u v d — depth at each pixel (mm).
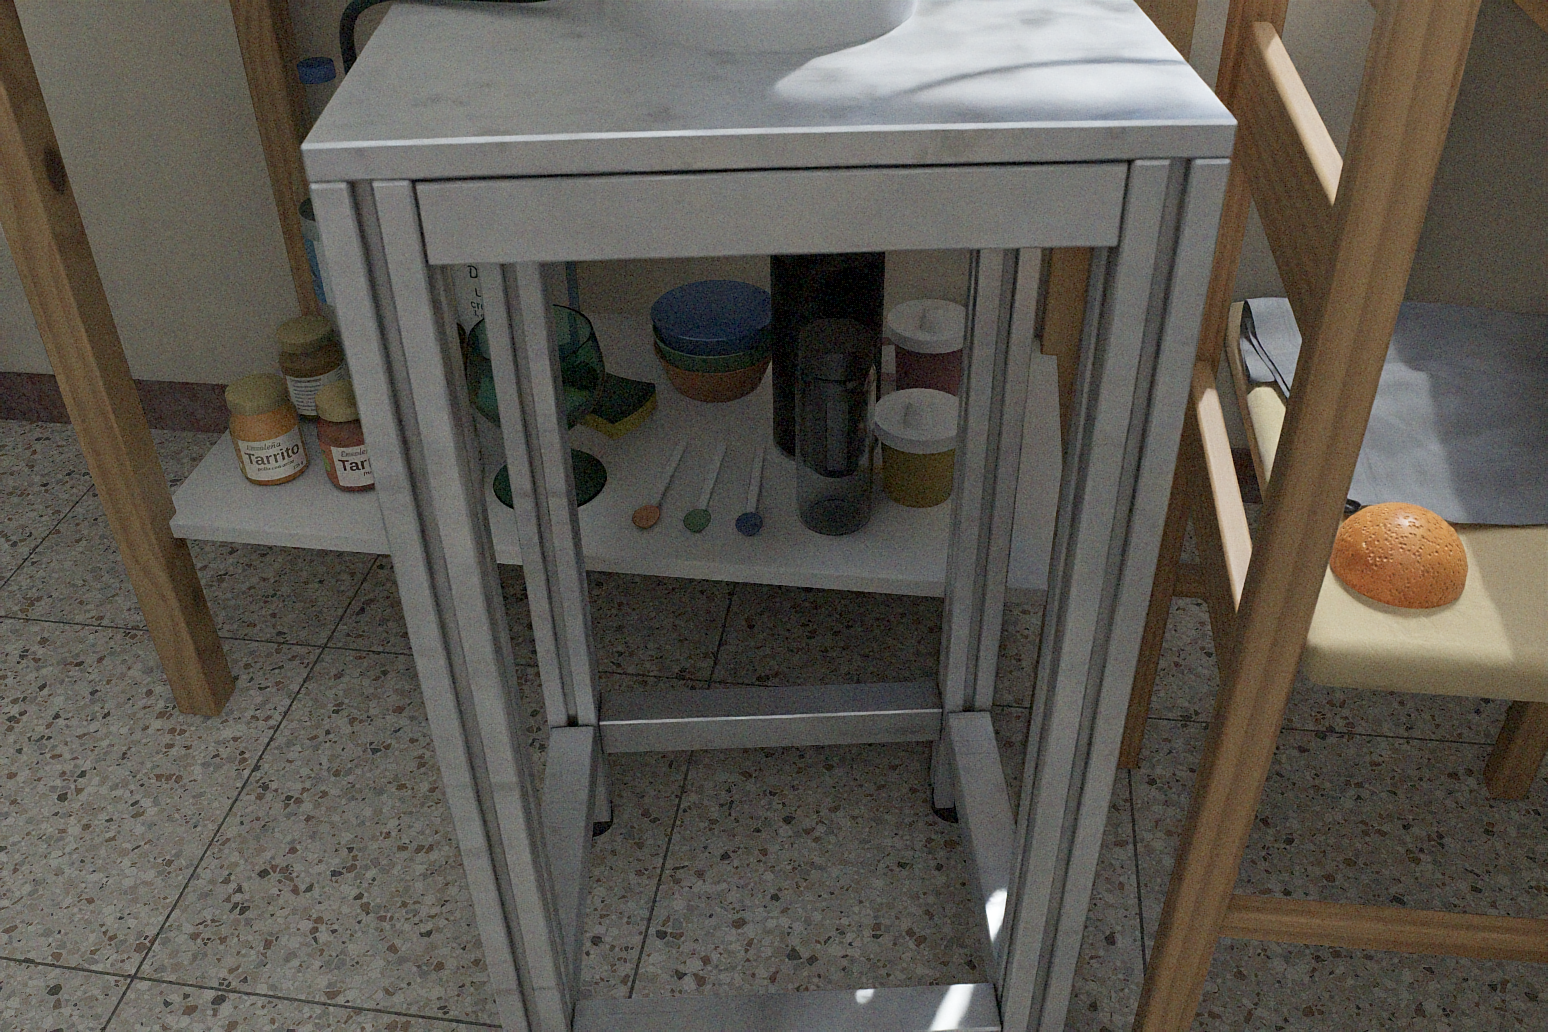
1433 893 1136
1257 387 907
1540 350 925
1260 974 1077
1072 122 527
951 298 1489
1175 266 565
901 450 1169
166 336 1657
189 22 1413
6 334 1687
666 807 1226
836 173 536
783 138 525
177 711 1327
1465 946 845
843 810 1221
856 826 1206
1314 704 1318
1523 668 693
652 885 1156
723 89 558
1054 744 729
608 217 543
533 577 1022
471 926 1124
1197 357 997
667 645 1398
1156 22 822
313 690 1350
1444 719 1299
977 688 1109
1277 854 1173
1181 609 1434
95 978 1082
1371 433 833
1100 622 688
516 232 545
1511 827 1191
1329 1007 1051
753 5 585
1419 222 570
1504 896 1131
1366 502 773
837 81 565
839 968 1089
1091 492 631
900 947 1104
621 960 1097
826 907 1137
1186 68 576
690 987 1076
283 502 1230
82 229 1054
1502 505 788
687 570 1161
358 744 1290
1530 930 838
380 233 541
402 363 583
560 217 542
